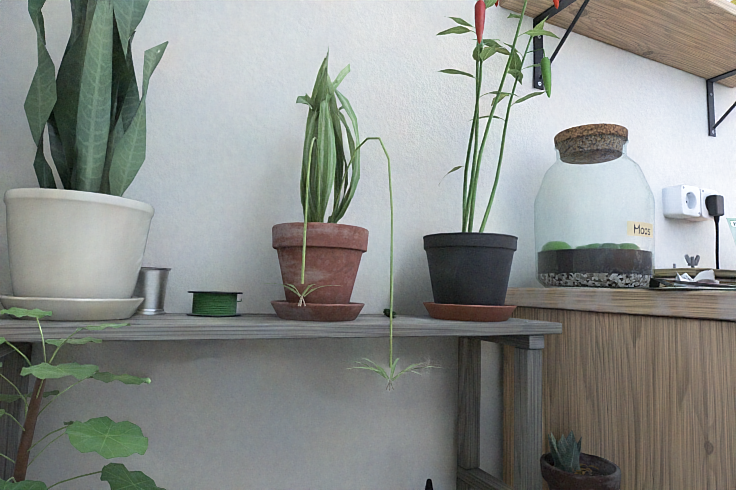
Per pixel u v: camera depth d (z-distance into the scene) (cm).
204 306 57.4
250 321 52.0
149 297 57.0
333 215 62.5
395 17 81.5
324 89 58.1
